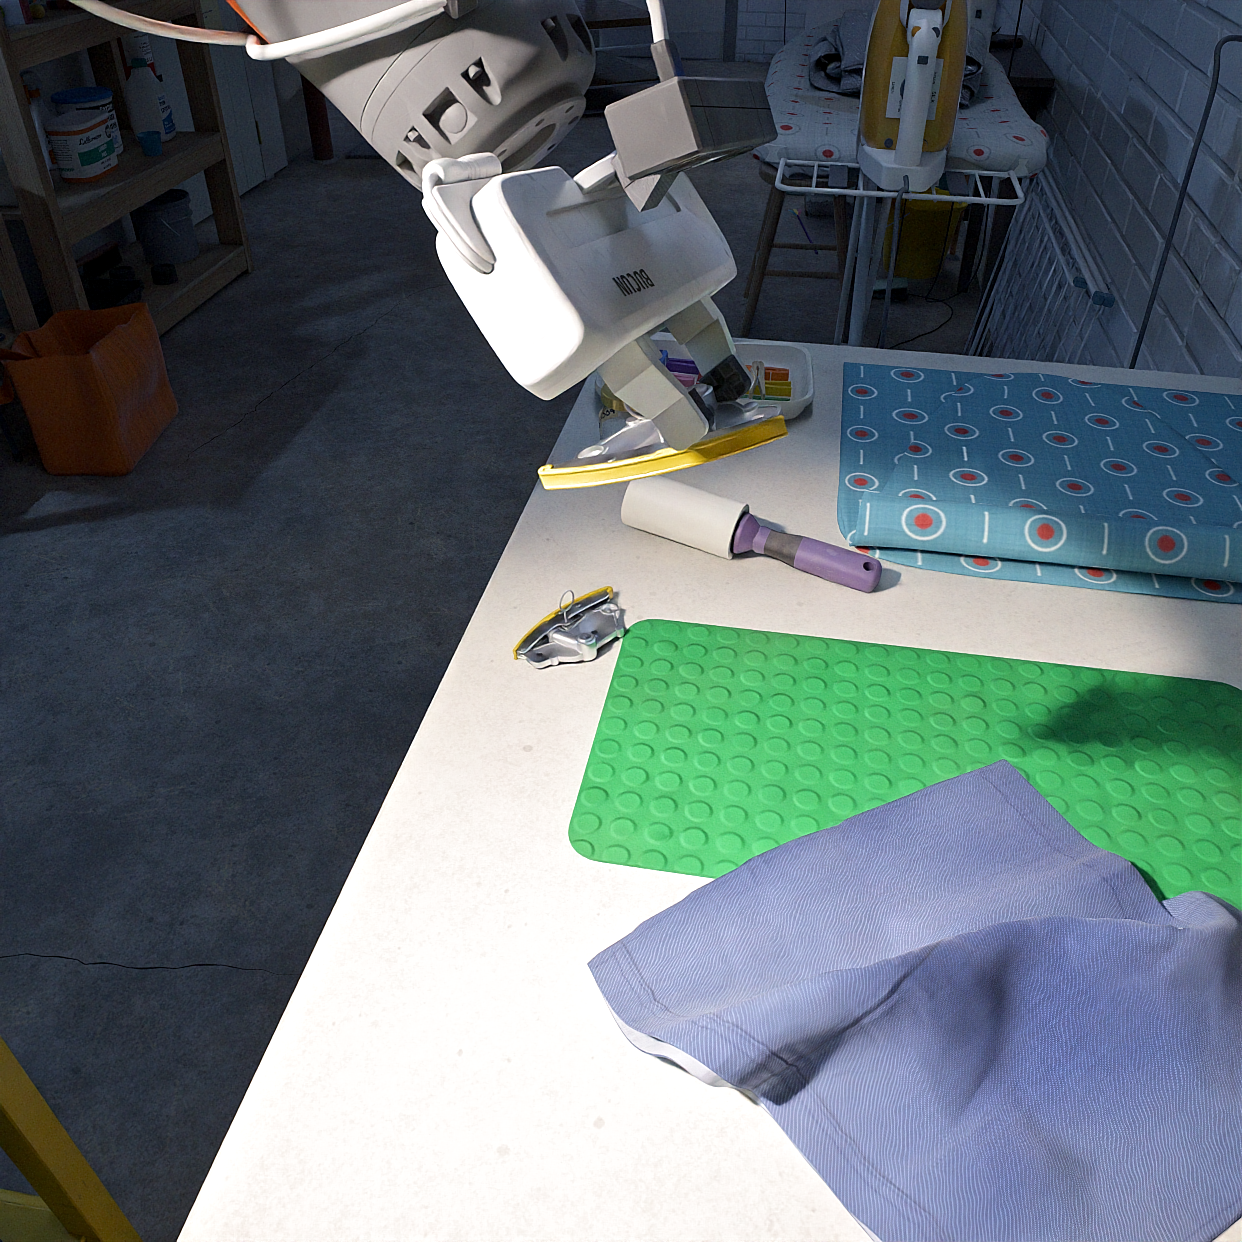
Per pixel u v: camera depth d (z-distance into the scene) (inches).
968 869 25.99
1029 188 108.62
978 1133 20.73
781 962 24.15
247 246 139.55
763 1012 20.77
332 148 184.05
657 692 31.43
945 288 135.69
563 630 33.71
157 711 73.56
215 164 132.54
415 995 23.63
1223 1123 20.81
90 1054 53.29
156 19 114.77
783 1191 20.22
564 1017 23.20
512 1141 21.02
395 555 88.49
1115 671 32.07
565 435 44.12
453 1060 22.40
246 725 72.44
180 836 64.70
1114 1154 20.56
